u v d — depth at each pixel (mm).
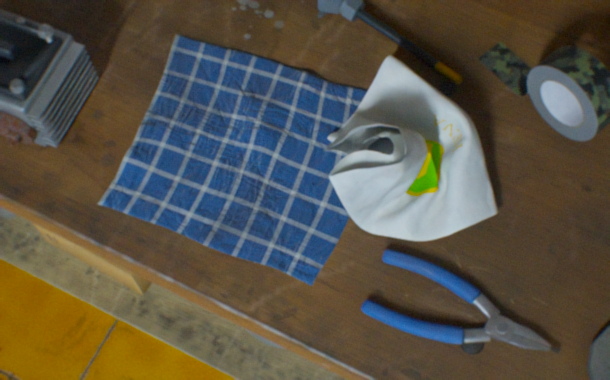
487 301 777
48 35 804
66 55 830
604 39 900
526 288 791
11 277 1762
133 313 1465
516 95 875
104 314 1726
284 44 906
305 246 812
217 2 930
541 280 794
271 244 813
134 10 927
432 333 765
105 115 875
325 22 916
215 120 869
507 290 791
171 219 826
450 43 902
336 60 896
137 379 1671
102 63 901
